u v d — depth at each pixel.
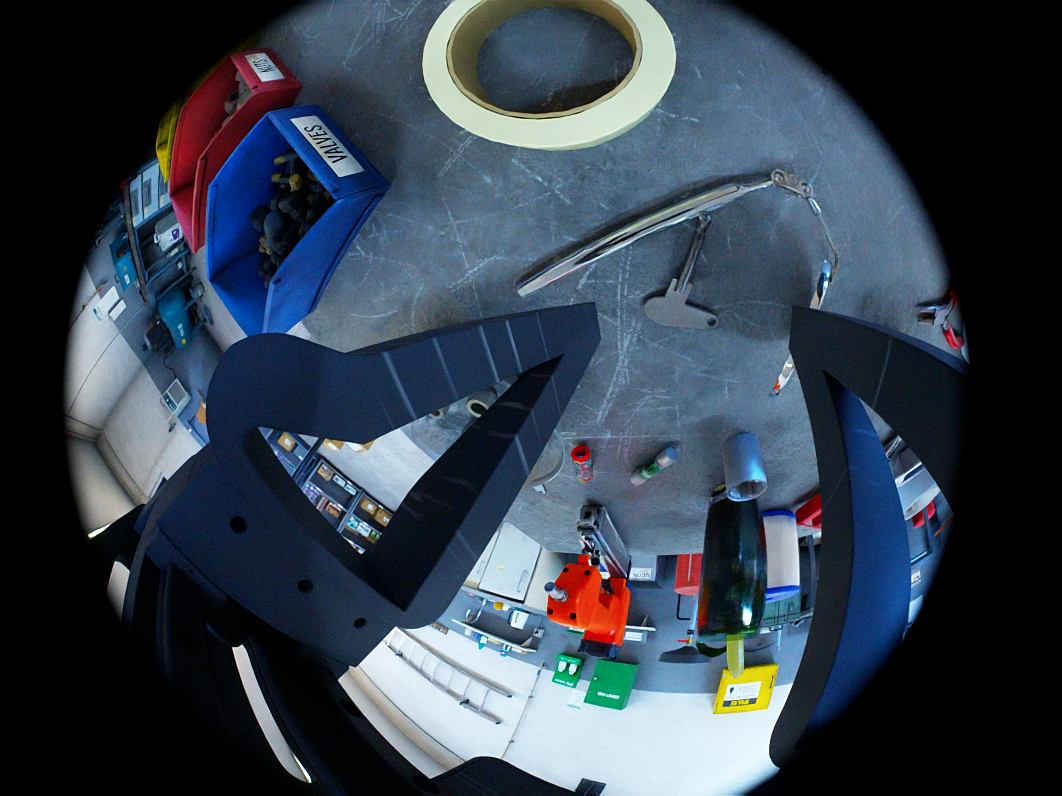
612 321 0.154
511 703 1.711
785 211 0.070
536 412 0.054
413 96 0.082
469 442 0.055
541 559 2.459
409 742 1.395
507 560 2.569
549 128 0.073
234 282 0.154
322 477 4.325
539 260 0.142
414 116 0.092
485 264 0.153
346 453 3.461
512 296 0.164
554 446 0.212
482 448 0.052
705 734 0.656
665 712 1.045
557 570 2.624
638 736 0.953
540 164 0.103
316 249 0.125
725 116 0.053
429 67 0.056
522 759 1.086
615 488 0.279
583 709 1.409
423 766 0.983
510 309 0.171
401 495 3.872
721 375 0.150
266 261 0.166
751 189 0.069
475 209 0.130
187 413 2.459
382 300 0.196
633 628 1.737
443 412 0.222
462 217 0.135
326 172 0.090
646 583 2.095
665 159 0.082
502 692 1.813
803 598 0.965
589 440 0.236
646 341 0.155
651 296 0.135
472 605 2.949
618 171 0.095
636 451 0.227
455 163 0.111
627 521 0.329
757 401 0.150
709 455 0.201
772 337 0.117
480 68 0.067
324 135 0.088
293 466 3.915
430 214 0.137
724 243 0.099
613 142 0.085
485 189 0.120
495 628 2.555
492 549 2.828
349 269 0.182
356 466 3.729
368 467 3.486
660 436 0.205
